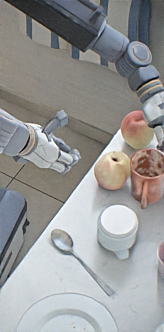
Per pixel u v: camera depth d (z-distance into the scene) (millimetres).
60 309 1526
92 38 1669
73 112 2767
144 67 1681
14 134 1364
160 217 1654
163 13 2184
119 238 1555
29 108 2886
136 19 2136
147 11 2142
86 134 2788
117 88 2535
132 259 1596
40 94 2809
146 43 2234
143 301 1533
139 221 1653
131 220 1569
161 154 1642
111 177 1663
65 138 2801
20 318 1536
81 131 2793
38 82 2766
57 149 1439
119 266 1589
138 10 2107
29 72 2756
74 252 1616
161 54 2304
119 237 1554
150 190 1636
